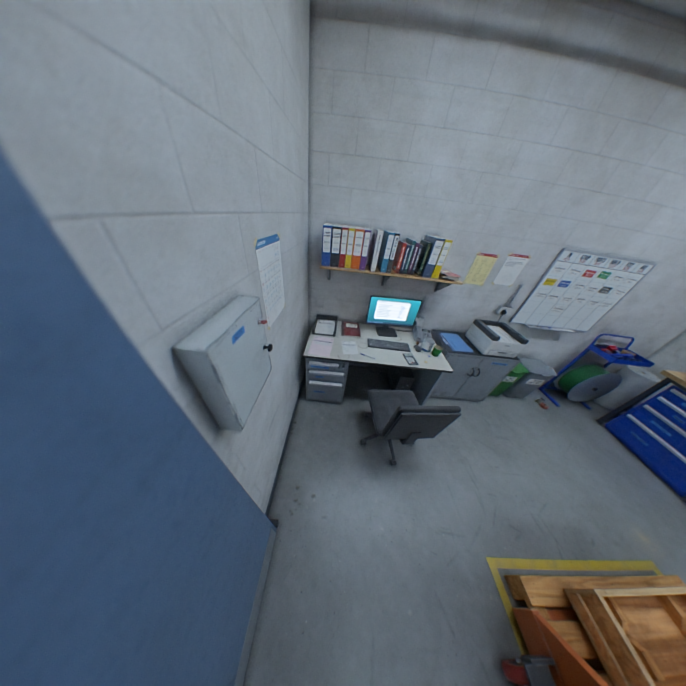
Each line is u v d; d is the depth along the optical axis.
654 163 1.198
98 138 0.227
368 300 2.007
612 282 1.700
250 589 0.776
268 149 0.708
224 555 0.521
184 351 0.388
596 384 2.116
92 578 0.200
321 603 0.992
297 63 0.880
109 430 0.211
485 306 1.963
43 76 0.172
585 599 0.879
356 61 1.051
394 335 2.002
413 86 1.098
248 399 0.623
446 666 0.856
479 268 1.733
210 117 0.407
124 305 0.288
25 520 0.147
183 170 0.361
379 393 1.686
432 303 1.982
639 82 0.990
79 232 0.224
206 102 0.389
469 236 1.581
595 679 0.640
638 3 0.821
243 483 0.821
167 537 0.310
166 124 0.313
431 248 1.455
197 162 0.391
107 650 0.216
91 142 0.221
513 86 1.063
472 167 1.311
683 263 1.559
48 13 0.163
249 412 0.641
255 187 0.650
